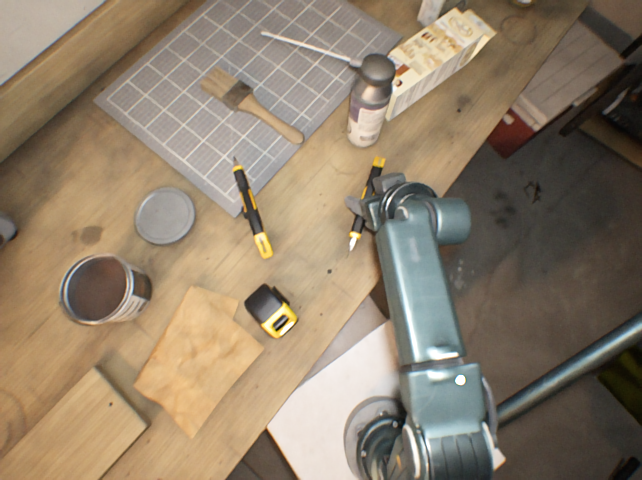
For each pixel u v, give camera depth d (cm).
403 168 61.5
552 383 47.2
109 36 62.4
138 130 62.7
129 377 52.2
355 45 67.9
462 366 27.5
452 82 66.4
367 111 52.1
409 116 64.3
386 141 62.9
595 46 138.5
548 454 130.0
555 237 152.0
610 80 161.9
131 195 59.8
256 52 67.3
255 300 48.7
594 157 162.4
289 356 53.3
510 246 150.8
